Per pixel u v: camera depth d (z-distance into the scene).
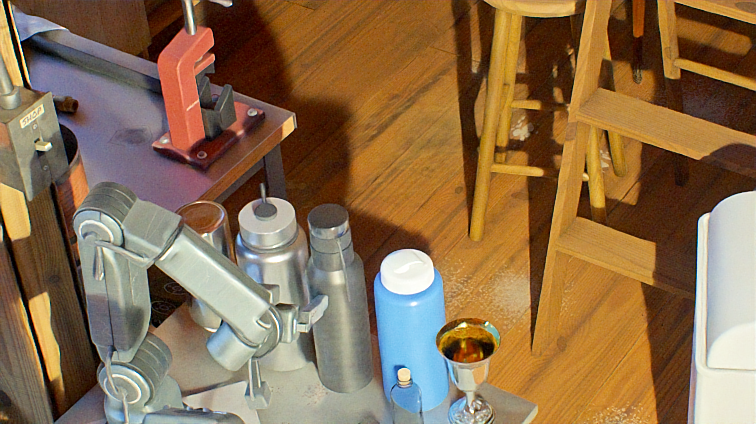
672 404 3.143
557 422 3.127
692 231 3.526
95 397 2.166
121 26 3.684
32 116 1.867
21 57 1.895
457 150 3.803
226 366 1.775
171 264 1.737
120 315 1.791
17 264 2.005
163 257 1.730
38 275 2.045
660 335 3.288
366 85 4.030
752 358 2.339
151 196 2.359
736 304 2.357
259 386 1.871
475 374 2.009
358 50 4.151
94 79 2.600
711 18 4.152
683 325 3.306
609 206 3.609
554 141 3.803
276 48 4.184
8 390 2.194
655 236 3.522
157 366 1.872
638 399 3.158
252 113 2.471
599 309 3.359
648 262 3.075
